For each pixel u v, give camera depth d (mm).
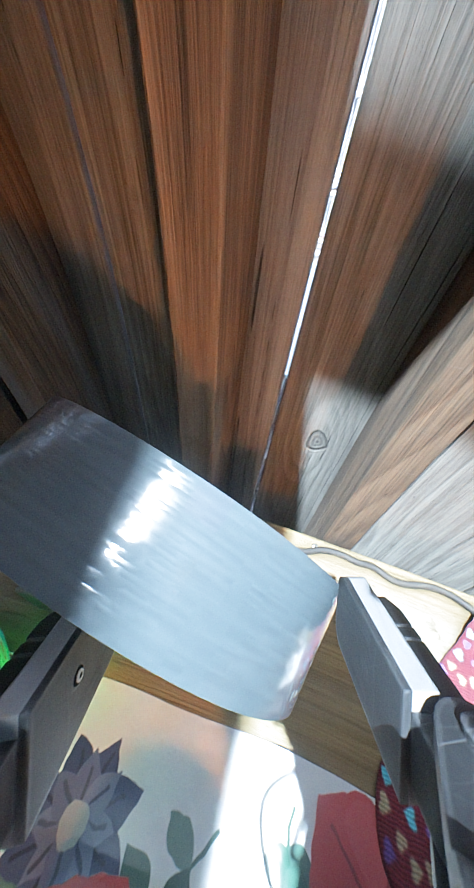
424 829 287
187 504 77
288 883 261
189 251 206
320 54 206
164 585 72
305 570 88
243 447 475
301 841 272
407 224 243
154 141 176
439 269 256
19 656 78
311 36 203
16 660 77
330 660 341
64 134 269
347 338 311
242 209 218
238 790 282
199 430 330
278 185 247
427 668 77
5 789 62
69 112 263
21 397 377
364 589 95
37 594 69
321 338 318
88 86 247
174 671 71
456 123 209
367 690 84
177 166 179
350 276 274
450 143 214
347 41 201
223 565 77
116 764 282
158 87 163
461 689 344
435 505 447
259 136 214
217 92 158
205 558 75
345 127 221
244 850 268
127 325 375
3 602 338
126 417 503
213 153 171
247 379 381
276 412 1282
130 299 350
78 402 422
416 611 383
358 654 89
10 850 259
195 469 386
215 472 404
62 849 260
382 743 77
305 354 336
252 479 528
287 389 374
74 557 72
